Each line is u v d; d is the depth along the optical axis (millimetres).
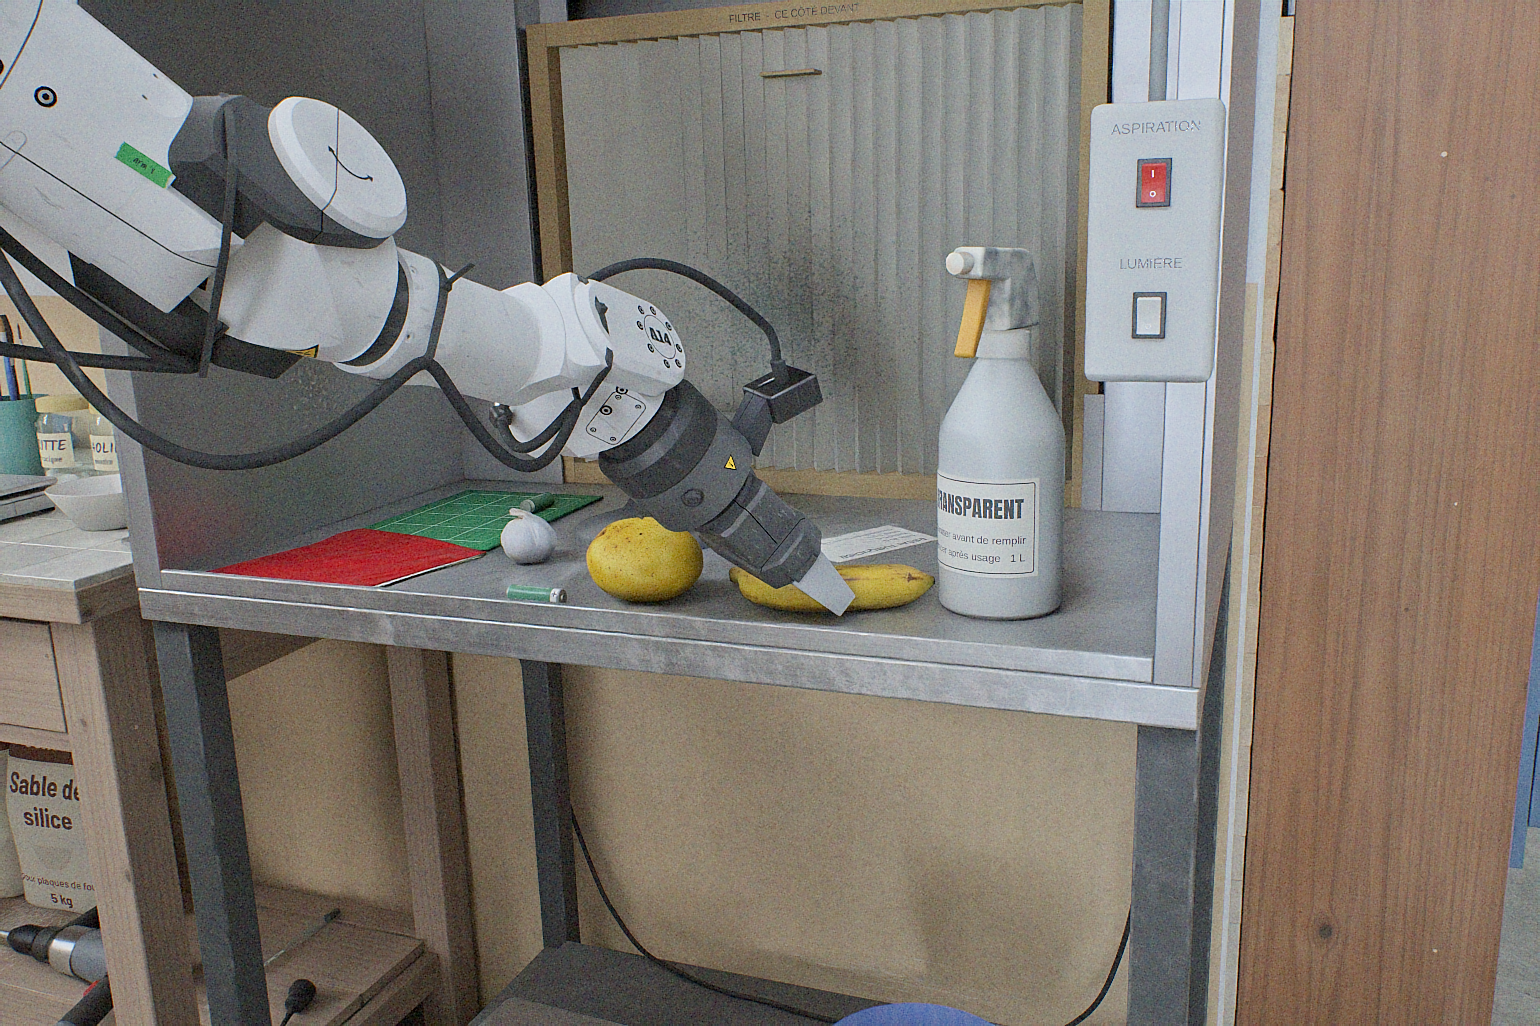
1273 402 1552
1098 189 752
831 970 1779
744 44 1369
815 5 1323
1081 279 1291
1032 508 958
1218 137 724
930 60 1312
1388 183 1456
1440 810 1589
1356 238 1480
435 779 1863
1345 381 1518
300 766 2048
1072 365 1334
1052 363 1347
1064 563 1134
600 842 1871
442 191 1517
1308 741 1627
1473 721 1552
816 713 1698
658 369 827
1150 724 847
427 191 1498
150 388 1143
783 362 936
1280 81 1357
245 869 1238
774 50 1370
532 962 1809
